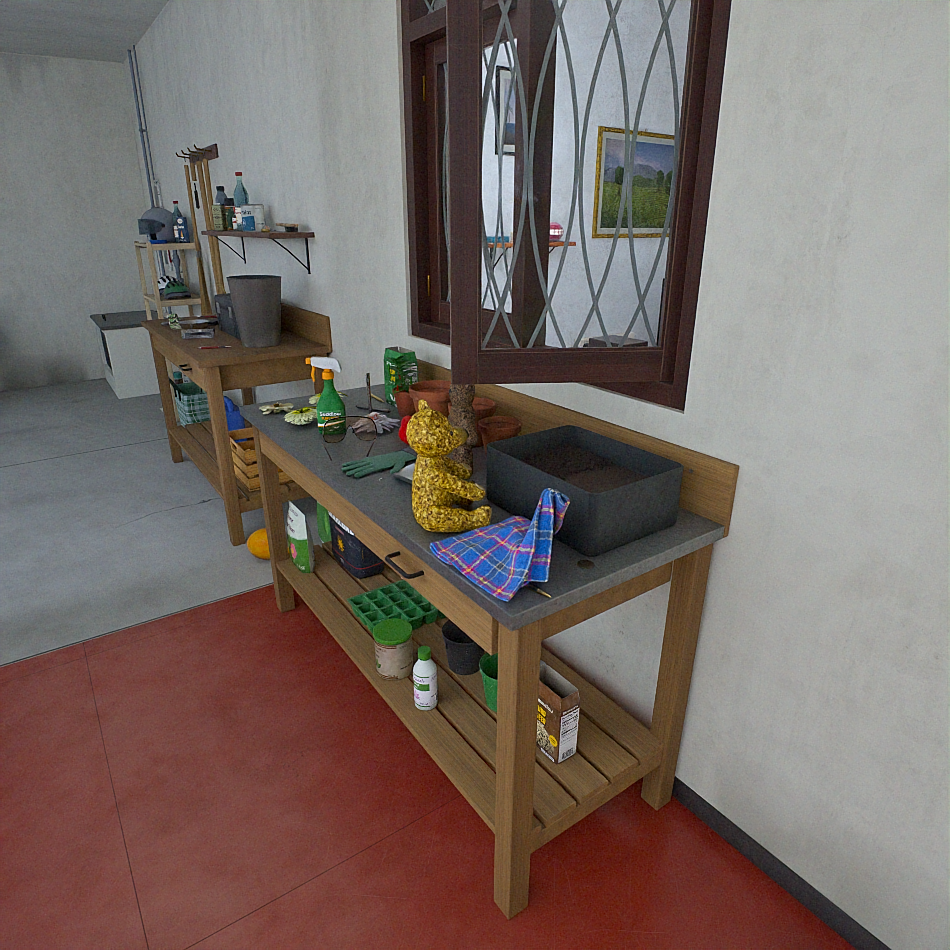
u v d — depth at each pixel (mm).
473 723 1577
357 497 1438
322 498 1739
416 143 2013
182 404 4230
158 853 1472
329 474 1567
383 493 1459
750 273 1163
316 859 1465
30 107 5083
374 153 2184
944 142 877
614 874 1432
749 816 1439
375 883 1412
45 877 1407
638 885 1407
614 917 1340
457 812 1588
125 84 5405
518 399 1785
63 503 3325
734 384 1241
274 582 2387
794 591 1228
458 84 1157
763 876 1422
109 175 5547
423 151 2035
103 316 5465
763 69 1060
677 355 1355
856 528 1102
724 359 1247
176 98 4156
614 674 1728
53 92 5139
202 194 3873
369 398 2003
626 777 1459
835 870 1278
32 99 5074
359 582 2207
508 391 1816
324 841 1509
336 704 1947
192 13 3516
